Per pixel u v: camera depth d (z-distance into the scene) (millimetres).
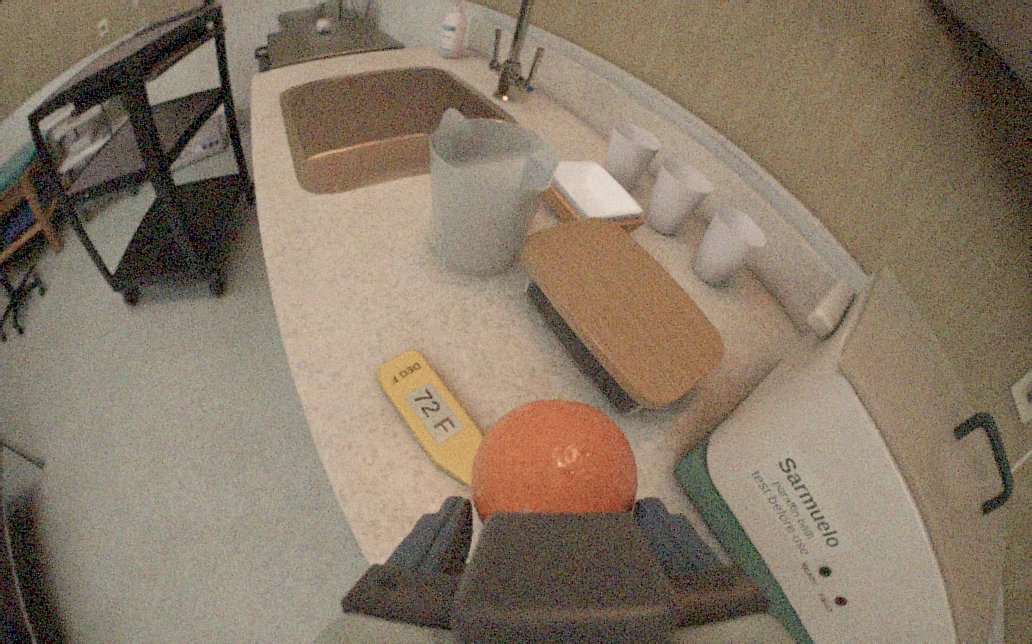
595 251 348
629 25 525
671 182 434
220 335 1169
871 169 317
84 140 936
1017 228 138
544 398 323
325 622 772
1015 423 170
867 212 347
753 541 224
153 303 1145
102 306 1043
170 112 889
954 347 270
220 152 1775
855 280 391
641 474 300
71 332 914
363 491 247
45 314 873
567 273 322
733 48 403
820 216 413
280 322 306
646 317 314
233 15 1325
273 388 1124
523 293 383
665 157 564
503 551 57
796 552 188
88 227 1225
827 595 165
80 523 574
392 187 439
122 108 1204
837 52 276
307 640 722
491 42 792
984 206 181
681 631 54
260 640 671
